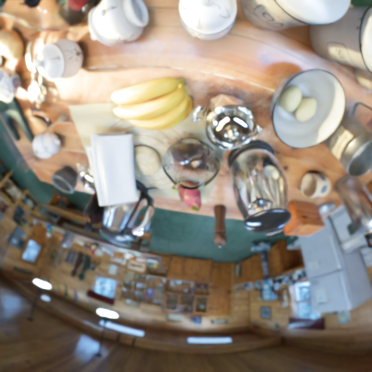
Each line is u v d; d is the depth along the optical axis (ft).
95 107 1.152
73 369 2.147
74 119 1.251
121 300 12.564
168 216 8.757
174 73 0.919
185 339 9.123
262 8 0.366
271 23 0.447
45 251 13.501
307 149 1.203
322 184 1.216
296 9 0.240
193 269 14.737
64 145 1.538
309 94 0.827
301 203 1.774
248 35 0.653
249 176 0.997
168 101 0.841
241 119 0.767
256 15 0.457
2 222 7.823
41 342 2.703
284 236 9.754
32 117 1.147
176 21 0.643
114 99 0.910
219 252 13.573
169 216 8.740
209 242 11.500
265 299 7.854
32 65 0.774
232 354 6.031
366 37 0.184
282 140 0.933
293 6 0.235
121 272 14.737
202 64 0.852
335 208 1.865
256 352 5.849
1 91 0.695
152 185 1.910
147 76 0.946
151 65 0.883
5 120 1.145
